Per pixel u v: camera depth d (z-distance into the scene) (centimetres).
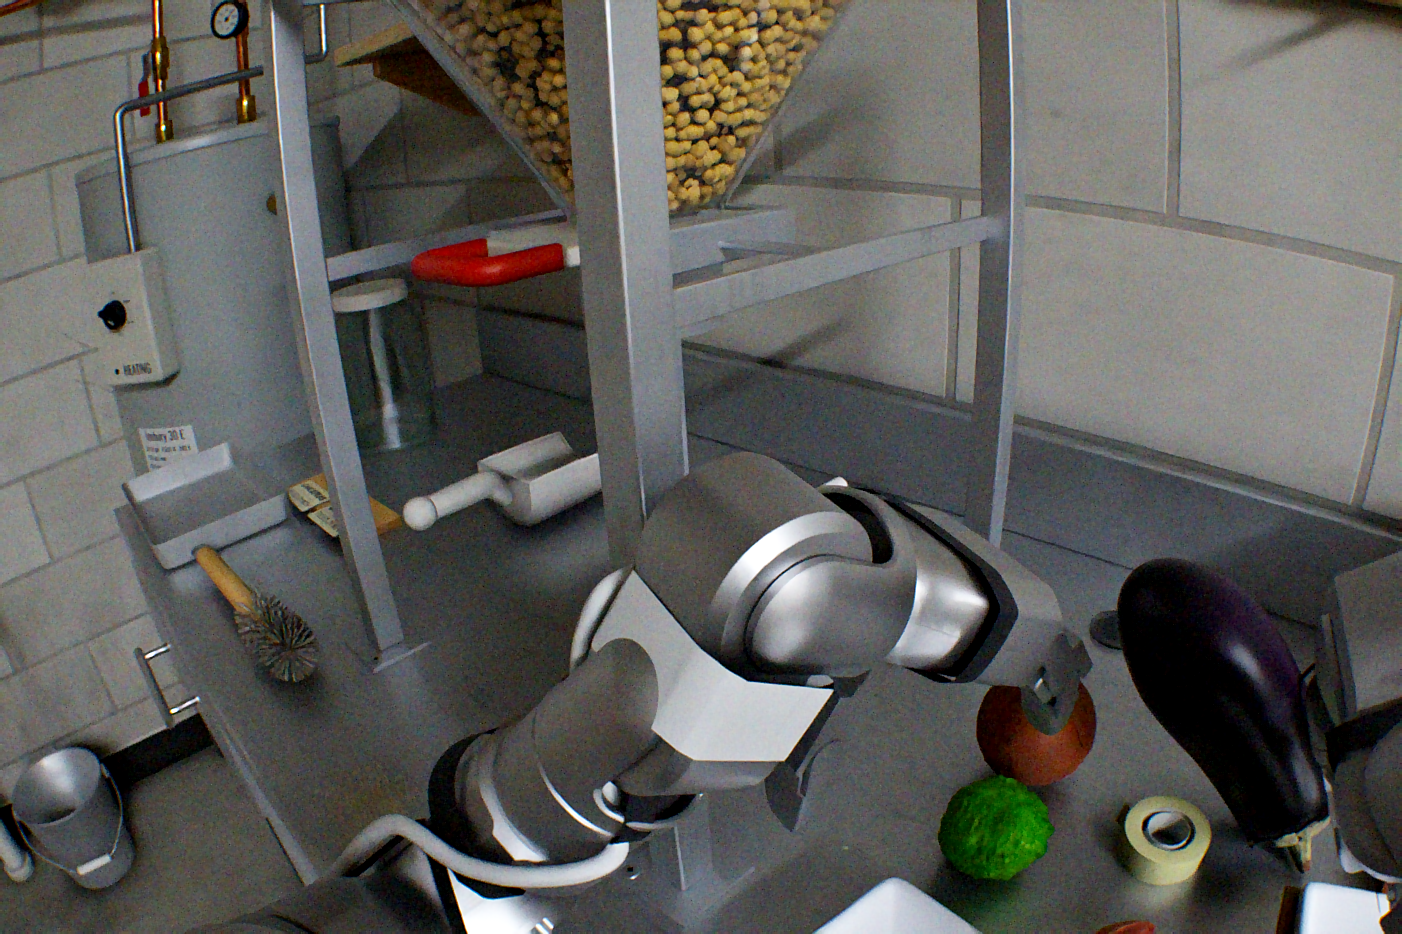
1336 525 52.0
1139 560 66.0
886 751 50.1
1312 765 33.7
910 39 66.5
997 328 53.5
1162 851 37.0
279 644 55.4
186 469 94.0
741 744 22.0
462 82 42.1
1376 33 38.7
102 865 121.8
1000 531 60.6
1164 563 40.7
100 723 148.7
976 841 37.6
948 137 67.9
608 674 22.7
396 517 81.2
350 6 130.2
